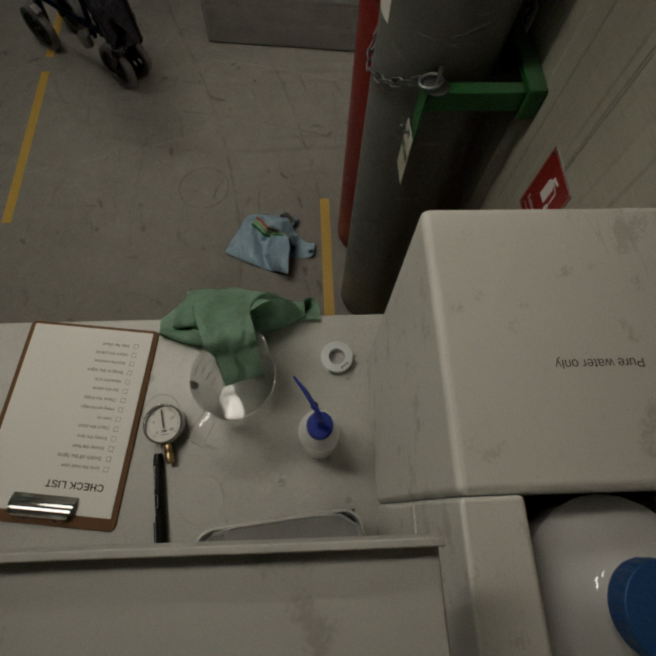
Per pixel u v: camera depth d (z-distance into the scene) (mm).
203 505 698
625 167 573
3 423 731
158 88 2214
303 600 201
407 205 1102
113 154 2062
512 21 728
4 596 200
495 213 387
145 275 1842
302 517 541
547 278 365
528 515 372
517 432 320
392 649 195
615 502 344
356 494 708
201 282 1835
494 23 695
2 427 729
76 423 734
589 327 350
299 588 203
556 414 325
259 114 2165
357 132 1323
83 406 744
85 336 788
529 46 779
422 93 764
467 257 370
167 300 1803
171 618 198
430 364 369
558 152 720
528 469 311
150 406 751
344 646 195
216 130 2124
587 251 375
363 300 1630
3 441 721
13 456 713
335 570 206
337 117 2167
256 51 2320
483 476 309
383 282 1479
